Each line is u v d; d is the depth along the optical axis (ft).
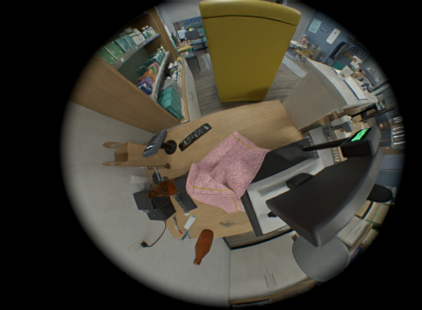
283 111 1.481
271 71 2.322
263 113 1.471
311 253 0.684
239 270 1.368
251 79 2.805
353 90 0.441
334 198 0.169
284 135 1.394
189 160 1.345
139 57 1.000
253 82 2.972
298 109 1.169
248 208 0.890
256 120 1.447
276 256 1.660
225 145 1.364
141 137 1.444
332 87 0.484
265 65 2.082
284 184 0.749
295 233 2.654
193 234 1.084
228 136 1.403
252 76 2.644
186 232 1.046
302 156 0.986
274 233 3.032
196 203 1.216
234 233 1.098
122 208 0.559
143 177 1.225
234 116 1.465
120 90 0.497
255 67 2.206
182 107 2.025
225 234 1.095
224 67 2.190
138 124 1.278
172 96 1.531
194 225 1.129
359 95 0.431
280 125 1.428
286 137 1.387
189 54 3.675
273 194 0.735
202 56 5.603
